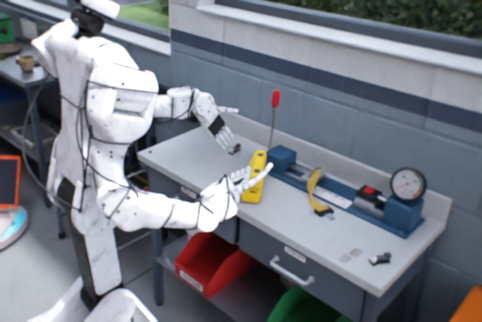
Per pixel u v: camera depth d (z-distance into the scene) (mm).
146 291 2497
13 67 2951
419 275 1736
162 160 1995
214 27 2148
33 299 2444
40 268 2642
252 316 1970
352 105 1775
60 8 3238
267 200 1745
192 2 2197
